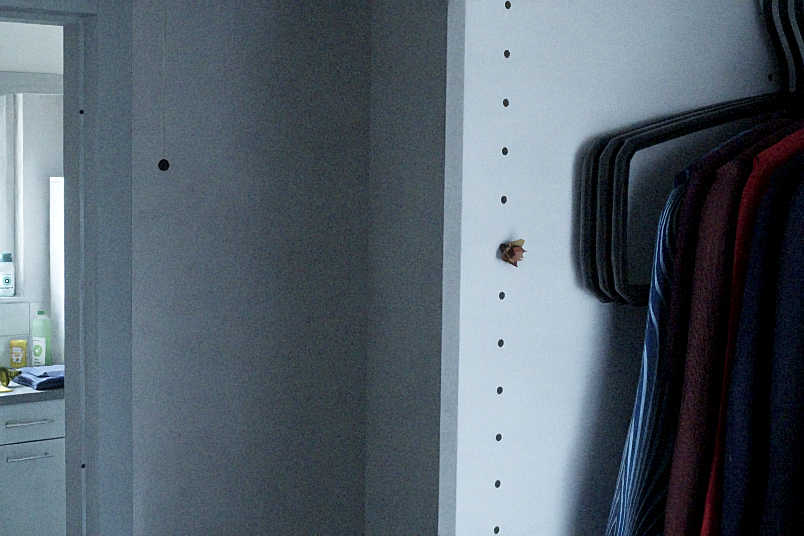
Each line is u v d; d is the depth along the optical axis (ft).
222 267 5.826
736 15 3.369
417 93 5.992
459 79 2.824
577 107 3.032
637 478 2.927
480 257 2.878
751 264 2.720
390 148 6.160
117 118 5.416
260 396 5.999
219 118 5.762
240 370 5.923
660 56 3.198
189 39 5.641
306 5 6.001
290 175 6.014
